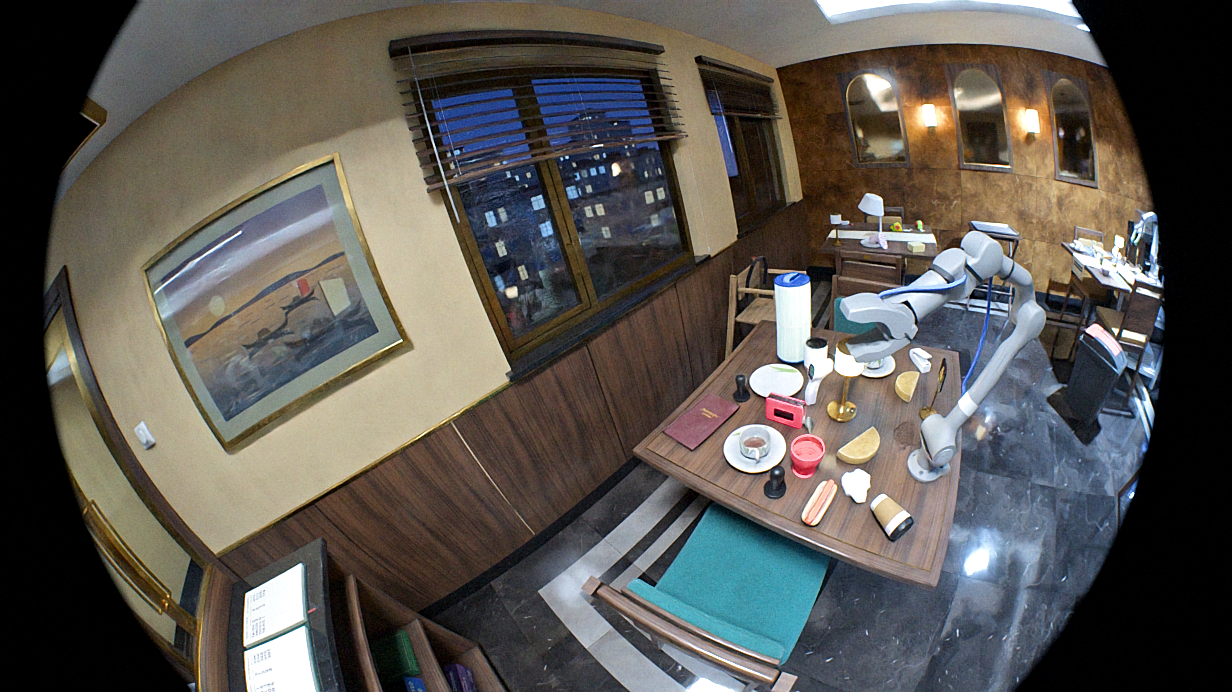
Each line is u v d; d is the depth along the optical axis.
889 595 0.588
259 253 0.580
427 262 0.945
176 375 0.385
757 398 0.961
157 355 0.328
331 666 0.197
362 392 0.843
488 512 1.160
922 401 0.649
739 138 2.170
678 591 0.677
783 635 0.455
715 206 1.917
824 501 0.539
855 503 0.515
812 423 0.778
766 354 1.155
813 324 2.458
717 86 1.767
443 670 0.668
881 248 1.695
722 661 0.273
